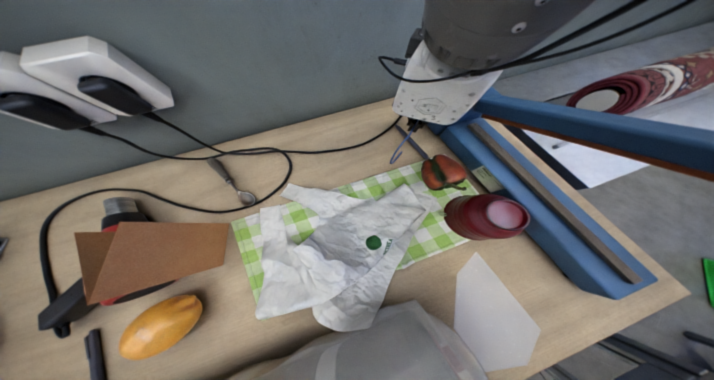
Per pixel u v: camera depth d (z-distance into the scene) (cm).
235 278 28.9
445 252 30.2
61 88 19.0
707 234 115.0
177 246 22.8
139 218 30.0
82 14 16.7
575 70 53.9
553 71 53.8
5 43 16.9
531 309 27.0
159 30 19.5
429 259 29.8
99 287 15.7
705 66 36.5
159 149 35.4
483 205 25.9
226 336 26.1
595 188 127.5
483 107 28.1
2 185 31.4
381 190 34.4
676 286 28.0
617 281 24.1
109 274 16.4
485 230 25.4
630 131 16.7
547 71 53.9
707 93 50.0
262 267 29.4
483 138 32.2
